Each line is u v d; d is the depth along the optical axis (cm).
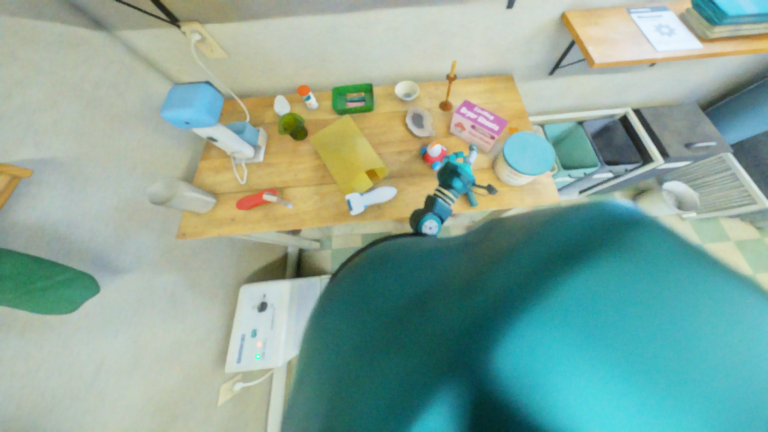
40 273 41.9
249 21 62.9
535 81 95.3
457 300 6.3
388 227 133.4
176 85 55.0
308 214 67.3
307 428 6.2
